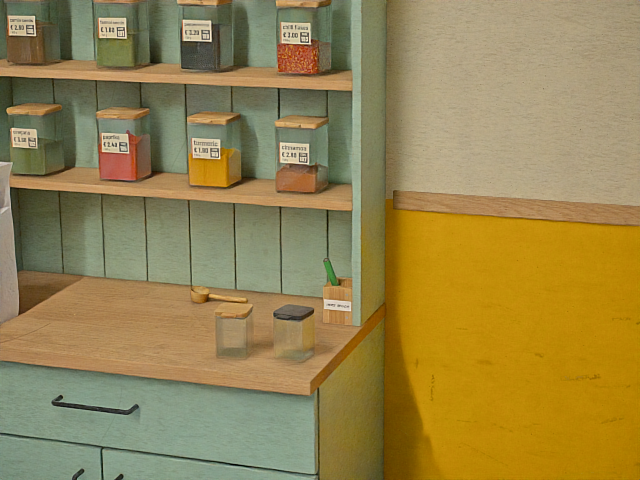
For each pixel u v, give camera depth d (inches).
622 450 108.37
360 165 102.07
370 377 108.99
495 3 103.12
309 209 111.32
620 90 101.70
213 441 99.02
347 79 101.96
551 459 110.47
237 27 109.54
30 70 109.28
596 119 102.78
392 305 111.69
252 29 109.17
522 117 104.55
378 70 104.64
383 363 112.55
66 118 116.48
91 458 102.79
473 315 109.66
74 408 100.40
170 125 113.51
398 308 111.58
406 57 106.33
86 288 115.84
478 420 111.69
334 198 104.52
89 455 102.78
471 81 105.14
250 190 107.49
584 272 105.90
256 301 111.89
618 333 106.19
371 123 103.87
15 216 119.75
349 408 103.86
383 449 114.63
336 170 109.76
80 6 113.54
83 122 116.05
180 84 112.33
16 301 107.90
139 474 101.75
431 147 107.43
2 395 104.01
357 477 107.48
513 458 111.51
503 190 106.40
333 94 108.30
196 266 115.89
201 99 112.05
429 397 112.60
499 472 112.20
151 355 98.93
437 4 104.56
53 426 103.19
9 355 101.02
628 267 104.70
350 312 105.36
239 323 106.19
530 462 111.12
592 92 102.40
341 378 101.23
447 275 109.55
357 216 103.11
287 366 96.47
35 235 120.25
